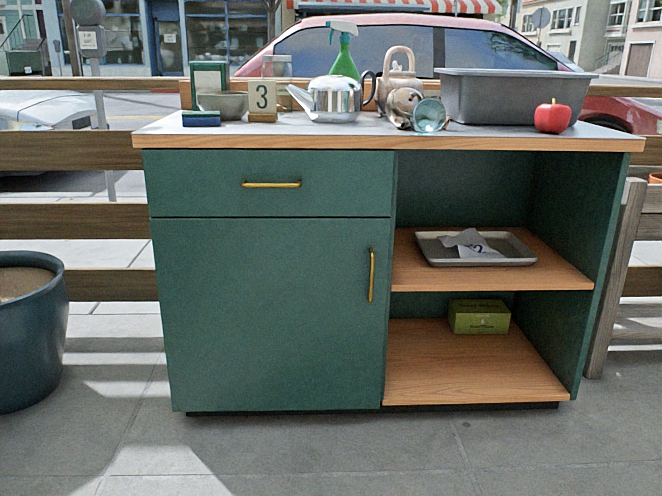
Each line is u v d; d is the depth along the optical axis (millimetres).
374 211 1252
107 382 1677
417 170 1734
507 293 1921
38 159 1751
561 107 1213
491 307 1846
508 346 1757
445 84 1463
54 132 1722
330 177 1216
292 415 1543
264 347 1374
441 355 1700
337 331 1367
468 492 1275
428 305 1923
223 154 1184
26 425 1472
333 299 1332
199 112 1278
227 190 1215
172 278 1290
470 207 1791
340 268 1302
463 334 1830
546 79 1315
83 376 1705
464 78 1313
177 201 1219
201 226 1244
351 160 1204
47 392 1593
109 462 1349
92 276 1917
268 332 1358
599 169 1356
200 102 1354
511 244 1631
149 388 1652
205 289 1305
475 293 1914
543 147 1213
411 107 1244
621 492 1274
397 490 1279
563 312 1553
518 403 1569
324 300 1332
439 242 1640
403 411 1558
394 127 1300
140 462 1351
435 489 1283
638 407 1591
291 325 1354
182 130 1202
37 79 1646
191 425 1492
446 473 1334
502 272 1440
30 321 1423
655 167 1760
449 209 1790
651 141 1832
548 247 1634
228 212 1235
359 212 1251
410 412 1561
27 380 1495
